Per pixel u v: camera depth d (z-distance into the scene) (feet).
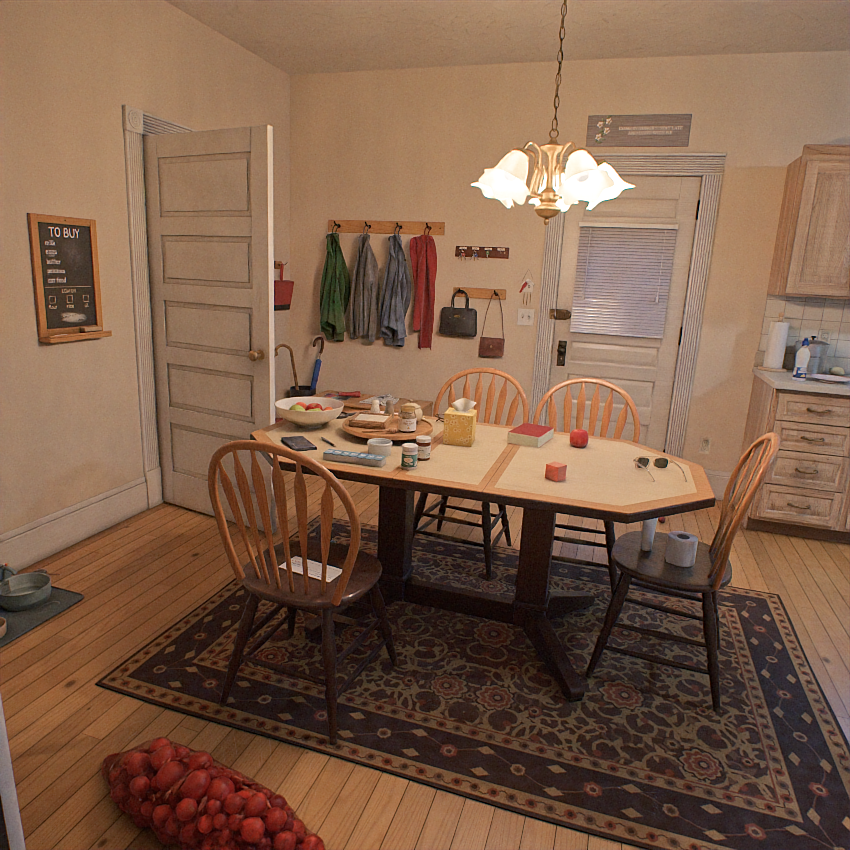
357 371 15.710
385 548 8.305
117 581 8.992
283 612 8.384
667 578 6.784
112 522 10.829
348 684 6.371
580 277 13.501
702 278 12.782
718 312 12.876
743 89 11.889
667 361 13.392
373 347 15.437
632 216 13.021
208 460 11.195
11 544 8.962
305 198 15.150
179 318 10.859
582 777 5.814
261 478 5.656
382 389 15.604
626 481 6.849
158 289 10.947
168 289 10.831
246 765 5.794
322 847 4.844
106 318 10.254
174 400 11.319
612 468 7.298
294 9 10.772
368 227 14.566
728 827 5.315
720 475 13.515
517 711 6.678
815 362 11.888
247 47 12.797
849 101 11.403
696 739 6.361
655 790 5.692
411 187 14.295
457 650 7.723
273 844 4.671
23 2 8.187
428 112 13.817
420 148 14.042
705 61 11.983
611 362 13.793
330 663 6.082
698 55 11.995
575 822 5.318
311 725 6.329
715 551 7.526
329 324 15.281
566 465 6.791
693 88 12.146
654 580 6.782
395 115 14.054
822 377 11.465
